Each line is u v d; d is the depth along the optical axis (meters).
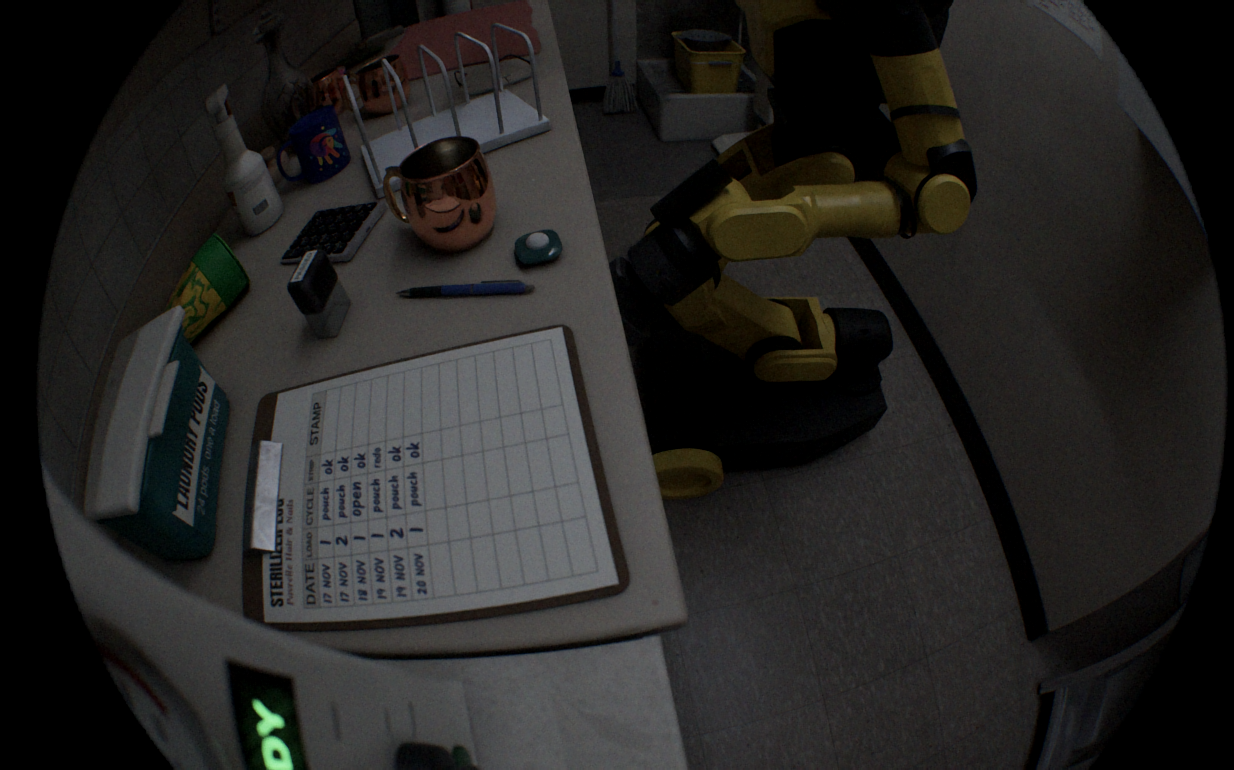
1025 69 0.708
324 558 0.316
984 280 1.163
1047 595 0.939
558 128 0.646
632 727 0.272
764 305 1.172
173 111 0.395
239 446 0.374
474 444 0.371
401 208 0.556
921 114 0.436
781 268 1.777
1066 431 0.904
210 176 0.552
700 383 1.274
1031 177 0.860
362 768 0.122
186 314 0.406
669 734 0.269
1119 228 0.604
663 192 2.040
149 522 0.233
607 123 2.421
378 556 0.320
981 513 1.230
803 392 1.280
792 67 0.584
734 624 1.121
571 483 0.353
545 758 0.259
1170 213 0.395
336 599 0.299
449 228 0.459
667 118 2.175
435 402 0.392
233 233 0.578
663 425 1.188
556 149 0.611
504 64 0.832
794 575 1.182
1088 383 0.810
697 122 2.214
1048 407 0.971
